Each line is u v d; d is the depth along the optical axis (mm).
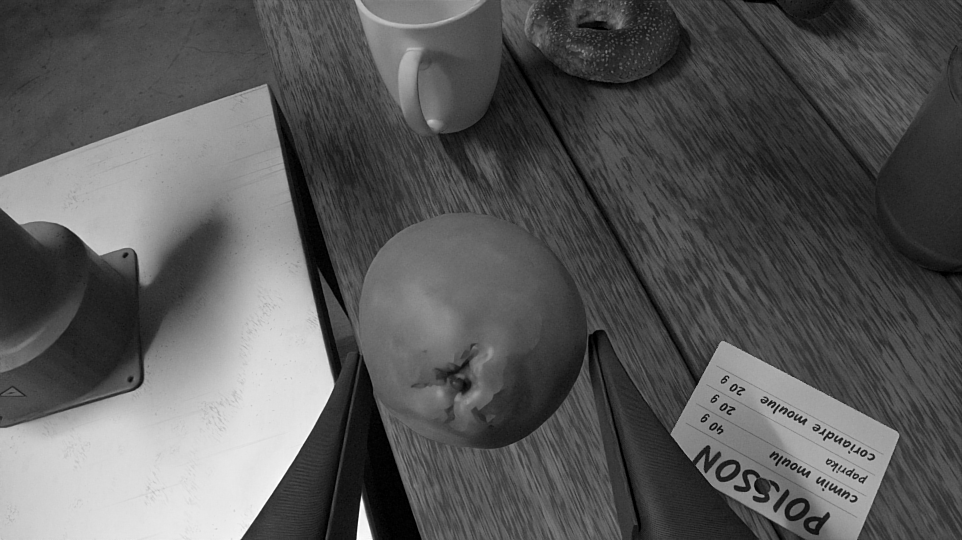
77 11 1939
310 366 513
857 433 351
